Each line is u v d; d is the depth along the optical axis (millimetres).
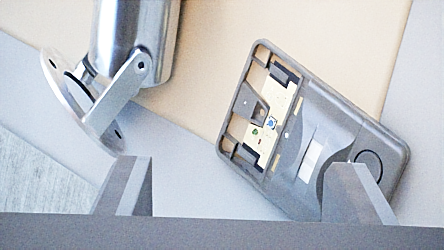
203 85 524
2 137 1544
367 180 142
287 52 495
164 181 546
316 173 470
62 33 570
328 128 472
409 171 470
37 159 1512
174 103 535
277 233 88
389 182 461
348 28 476
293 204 489
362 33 473
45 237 86
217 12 514
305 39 489
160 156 545
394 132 472
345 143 468
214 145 526
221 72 517
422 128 464
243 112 505
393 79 468
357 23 473
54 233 86
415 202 471
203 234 87
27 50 586
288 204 490
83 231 87
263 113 507
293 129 482
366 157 465
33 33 581
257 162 511
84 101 568
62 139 580
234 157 520
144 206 142
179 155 538
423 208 469
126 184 136
